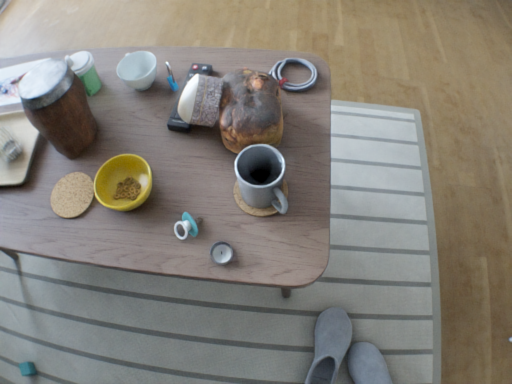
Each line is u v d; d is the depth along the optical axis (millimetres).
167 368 928
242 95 662
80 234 643
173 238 644
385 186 1178
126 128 747
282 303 1014
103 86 800
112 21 1550
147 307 1001
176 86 764
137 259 625
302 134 743
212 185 690
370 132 1270
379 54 1455
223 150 724
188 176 698
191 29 1508
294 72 818
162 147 726
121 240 640
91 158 714
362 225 1119
